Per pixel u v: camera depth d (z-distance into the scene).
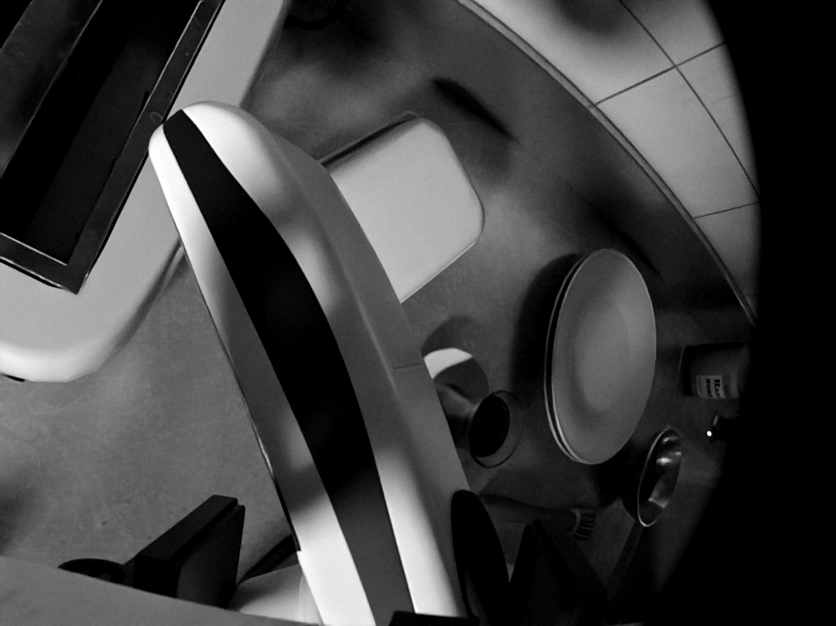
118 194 0.188
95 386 0.367
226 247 0.105
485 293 0.406
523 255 0.415
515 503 0.371
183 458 0.367
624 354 0.405
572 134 0.367
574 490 0.398
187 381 0.374
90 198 0.259
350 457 0.083
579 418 0.379
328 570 0.081
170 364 0.374
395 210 0.341
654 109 0.283
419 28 0.374
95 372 0.368
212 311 0.105
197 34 0.198
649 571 0.542
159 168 0.118
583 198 0.434
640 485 0.350
